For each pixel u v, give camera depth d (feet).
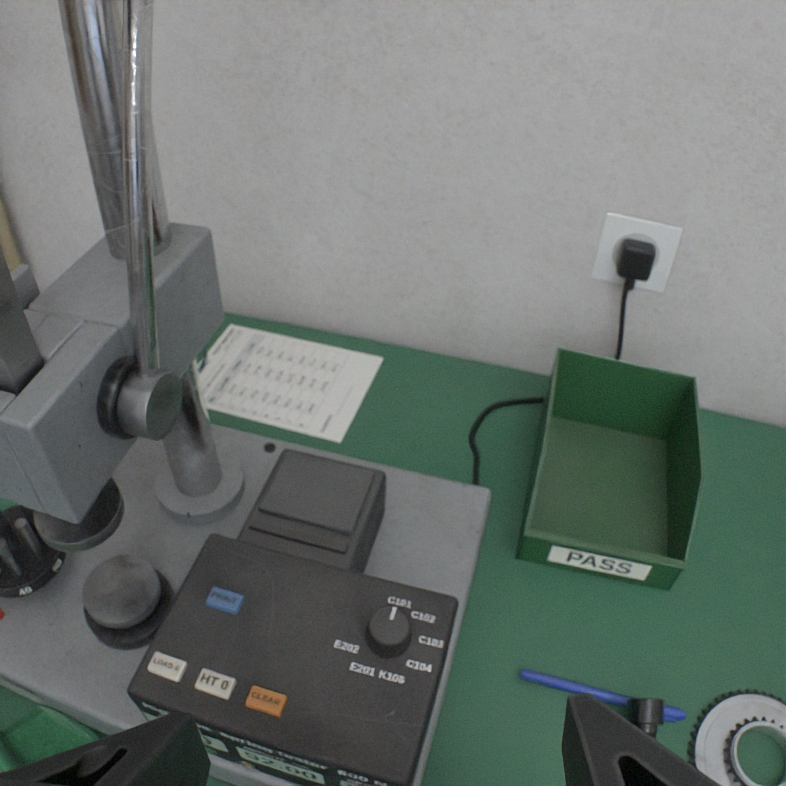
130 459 1.997
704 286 2.220
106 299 1.207
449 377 2.606
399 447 2.333
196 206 2.596
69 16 0.959
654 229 2.136
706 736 1.565
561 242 2.279
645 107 1.873
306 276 2.692
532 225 2.268
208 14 2.026
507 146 2.098
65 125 2.474
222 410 2.439
